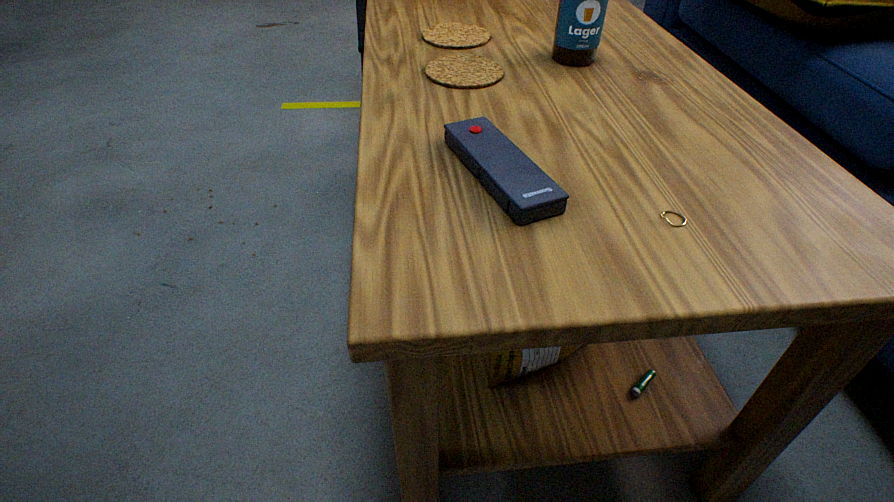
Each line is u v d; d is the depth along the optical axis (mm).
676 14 1201
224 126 1392
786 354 480
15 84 1580
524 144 495
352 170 1232
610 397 599
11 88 1558
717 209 418
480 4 850
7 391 758
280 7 2221
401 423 418
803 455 699
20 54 1768
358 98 1537
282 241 1027
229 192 1155
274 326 859
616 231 395
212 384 772
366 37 721
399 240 383
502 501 647
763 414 517
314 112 1463
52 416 728
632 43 716
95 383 770
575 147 492
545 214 401
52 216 1079
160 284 931
